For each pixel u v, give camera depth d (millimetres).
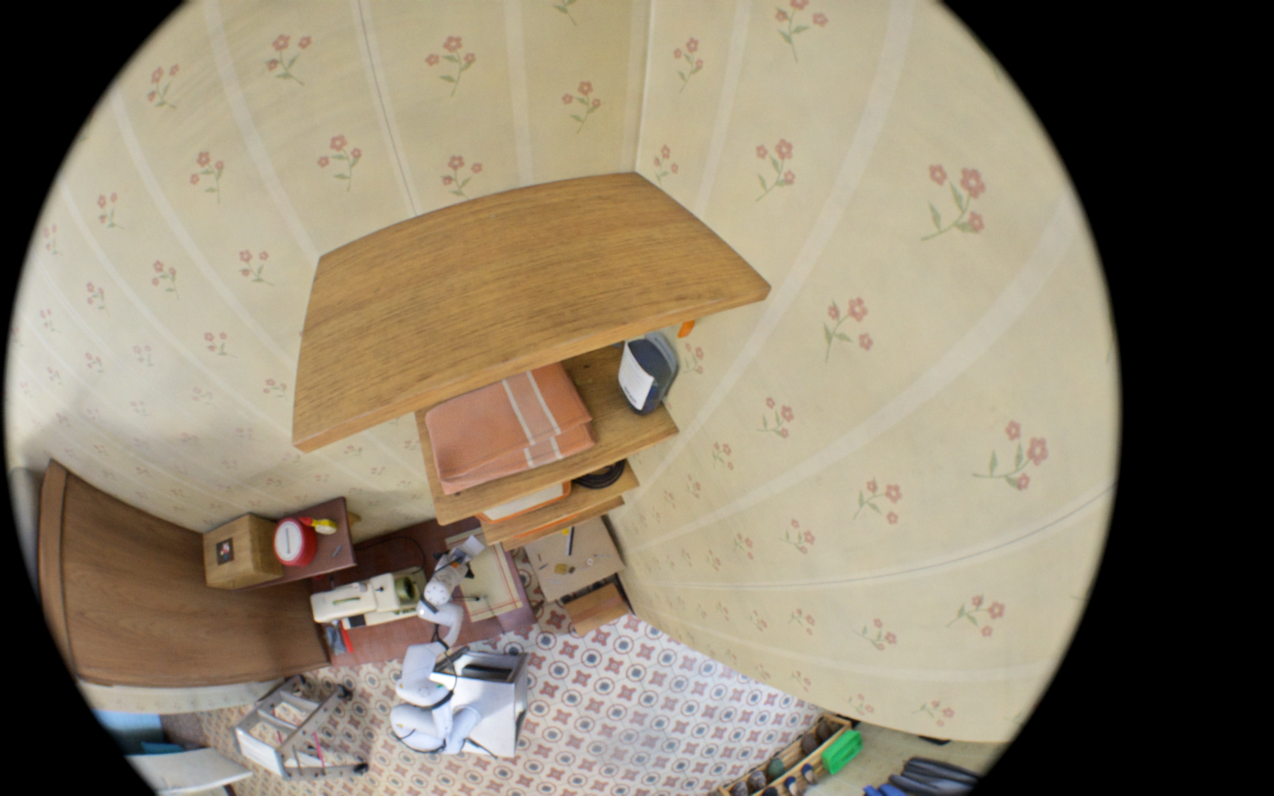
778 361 271
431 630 1022
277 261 264
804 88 113
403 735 547
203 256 196
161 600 328
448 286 244
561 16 161
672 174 297
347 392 199
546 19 162
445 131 242
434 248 272
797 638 316
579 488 811
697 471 502
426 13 124
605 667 1523
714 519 489
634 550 1108
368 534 1140
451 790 1054
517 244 268
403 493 928
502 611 1068
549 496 717
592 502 793
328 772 766
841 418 215
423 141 242
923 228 95
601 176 342
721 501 454
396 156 243
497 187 321
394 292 245
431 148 252
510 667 1415
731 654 535
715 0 104
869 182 116
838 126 111
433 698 588
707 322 358
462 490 479
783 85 125
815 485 262
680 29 157
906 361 143
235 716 966
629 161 341
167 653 250
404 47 148
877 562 190
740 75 150
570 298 233
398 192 278
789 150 160
